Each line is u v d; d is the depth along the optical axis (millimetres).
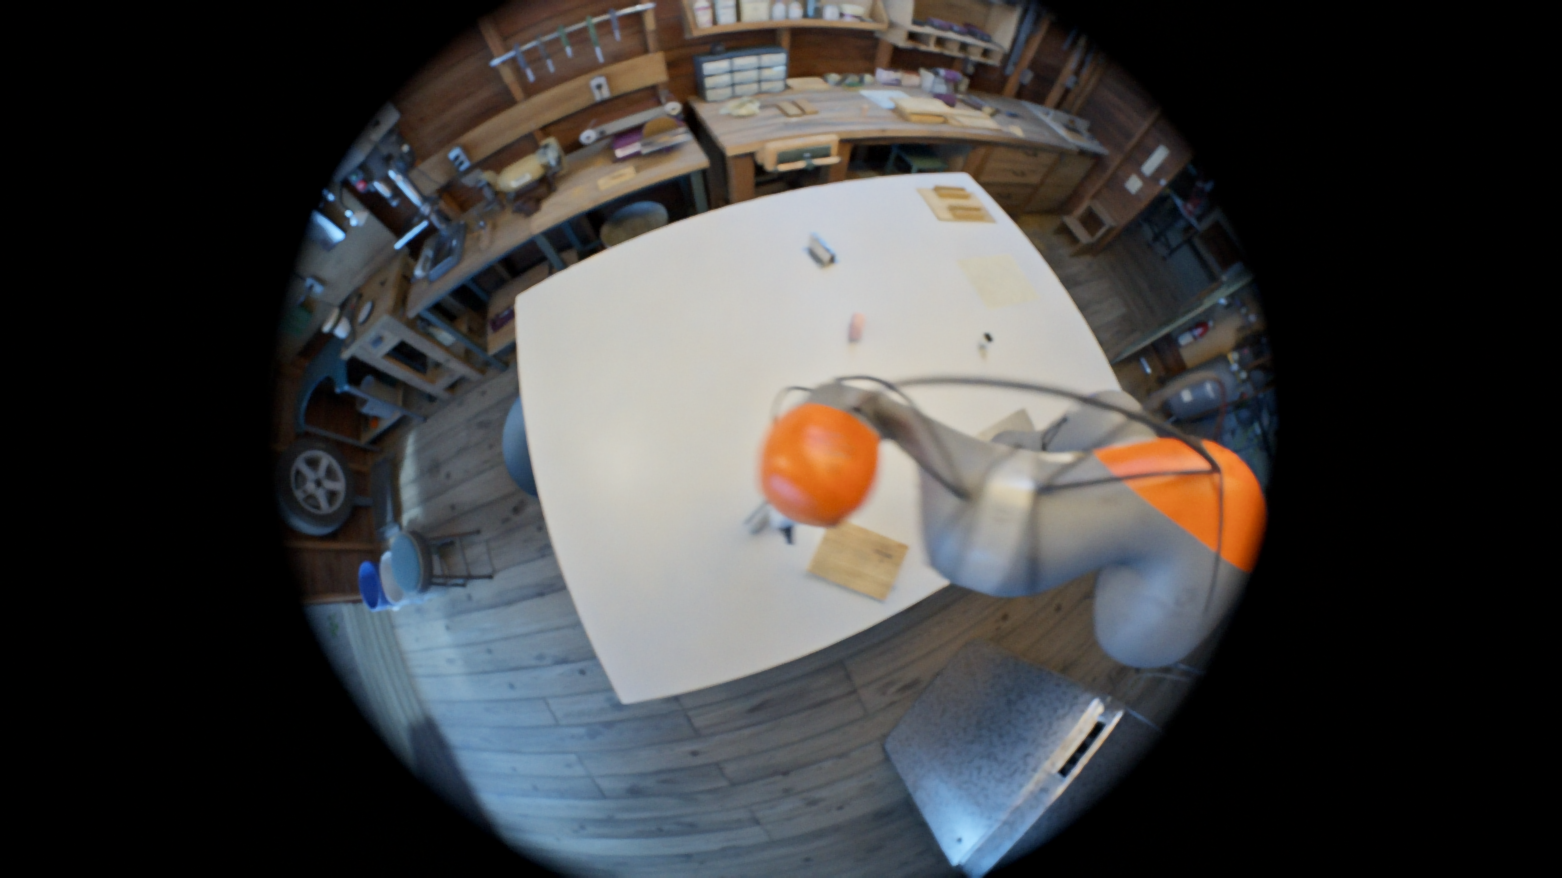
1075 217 1923
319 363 891
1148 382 1772
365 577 1032
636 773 1133
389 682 1080
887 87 1216
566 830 921
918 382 184
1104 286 2008
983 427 844
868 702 1289
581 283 958
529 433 829
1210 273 2316
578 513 777
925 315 930
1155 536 140
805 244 992
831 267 968
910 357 893
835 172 1312
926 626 1393
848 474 303
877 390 233
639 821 1013
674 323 913
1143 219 2289
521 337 909
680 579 743
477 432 1621
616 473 806
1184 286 2192
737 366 880
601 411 847
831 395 372
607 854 883
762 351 891
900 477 809
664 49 901
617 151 1055
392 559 927
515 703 1200
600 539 762
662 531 772
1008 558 211
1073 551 181
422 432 1614
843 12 787
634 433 832
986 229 1053
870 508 790
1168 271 2225
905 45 910
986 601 1414
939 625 1392
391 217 868
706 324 912
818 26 894
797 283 950
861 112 1073
